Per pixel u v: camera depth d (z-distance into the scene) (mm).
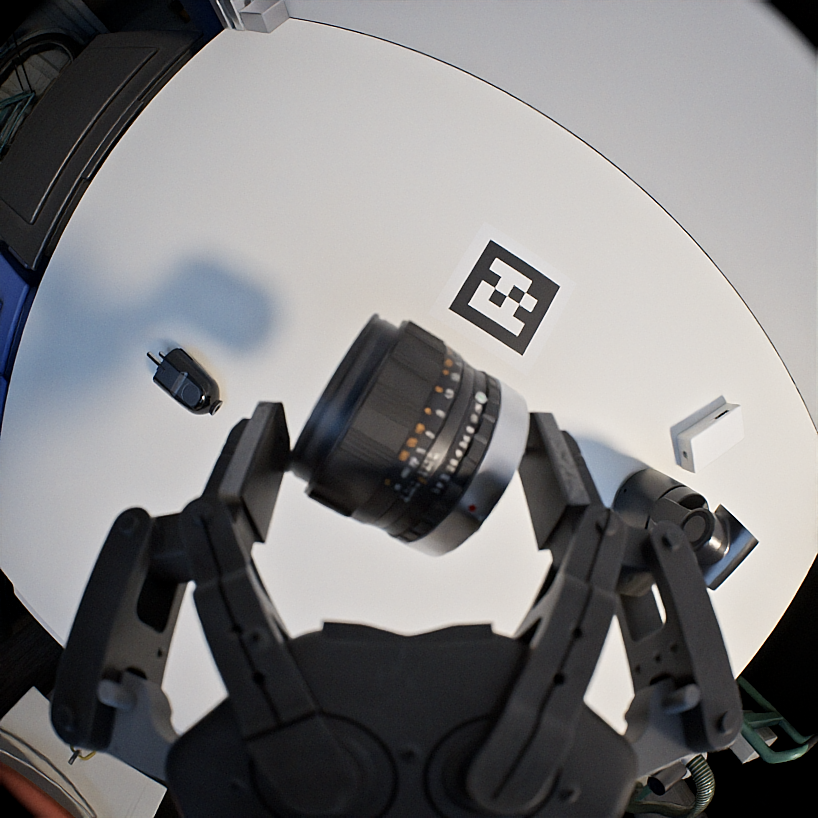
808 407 296
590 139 254
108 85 266
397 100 255
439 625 309
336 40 242
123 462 284
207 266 268
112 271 264
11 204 279
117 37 256
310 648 53
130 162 250
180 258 266
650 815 590
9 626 1119
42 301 262
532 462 104
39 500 286
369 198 267
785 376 294
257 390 281
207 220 263
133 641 52
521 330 281
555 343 283
